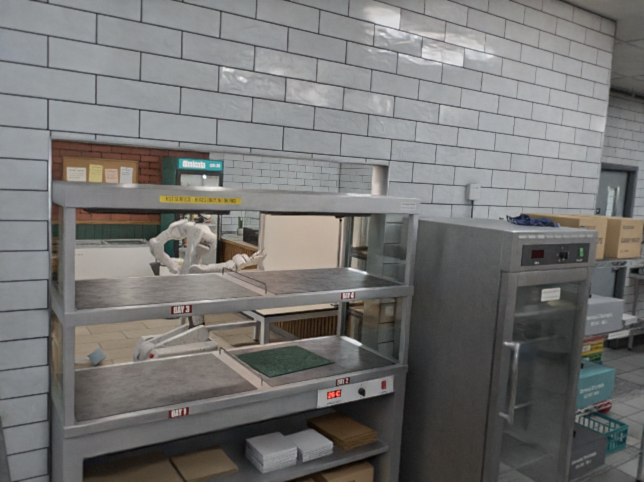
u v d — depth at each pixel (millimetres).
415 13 2658
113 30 1925
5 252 1828
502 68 3045
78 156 6725
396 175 2720
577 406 2906
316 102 2416
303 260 5148
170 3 2020
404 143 2722
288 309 4117
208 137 2164
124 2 1934
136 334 5899
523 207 3299
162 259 4604
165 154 7306
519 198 3268
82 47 1878
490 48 2974
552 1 3208
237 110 2217
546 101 3293
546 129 3327
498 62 3021
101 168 6874
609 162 5813
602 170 5894
